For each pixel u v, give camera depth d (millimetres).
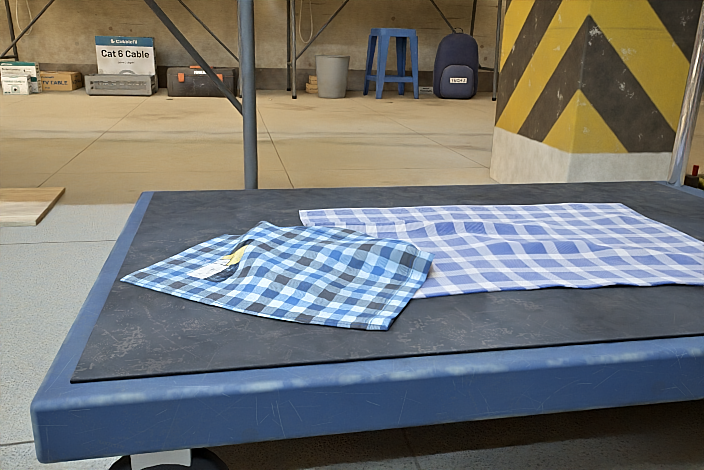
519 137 1625
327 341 453
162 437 398
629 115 1367
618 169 1402
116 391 389
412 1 4665
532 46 1539
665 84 1359
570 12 1356
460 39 4206
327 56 4021
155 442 398
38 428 380
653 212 830
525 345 456
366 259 576
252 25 1094
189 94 3964
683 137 977
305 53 4652
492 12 4785
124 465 435
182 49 4507
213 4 4451
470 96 4320
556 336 471
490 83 4949
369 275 566
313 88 4476
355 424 423
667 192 945
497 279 576
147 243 655
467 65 4244
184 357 426
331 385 411
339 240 615
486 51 4868
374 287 545
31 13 4286
